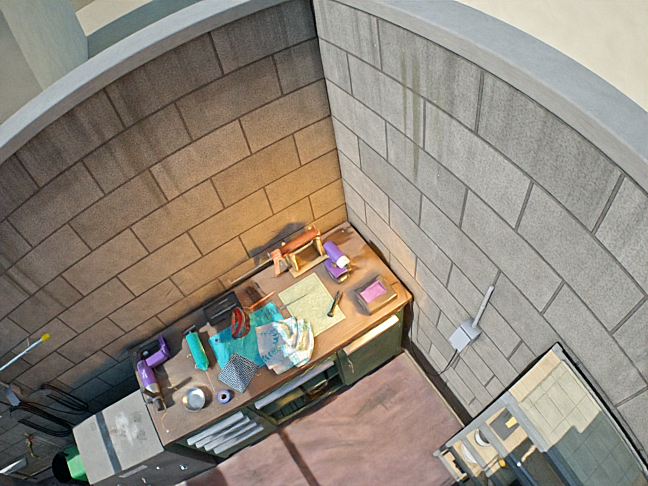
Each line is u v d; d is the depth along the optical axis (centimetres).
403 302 193.4
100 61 108.0
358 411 249.5
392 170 148.3
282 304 203.8
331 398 257.7
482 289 131.1
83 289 158.6
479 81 80.6
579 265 79.4
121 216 146.9
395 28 95.6
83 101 106.4
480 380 170.0
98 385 210.3
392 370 261.7
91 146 119.4
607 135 54.9
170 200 156.0
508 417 118.9
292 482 227.7
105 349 193.1
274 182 181.1
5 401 169.3
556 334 99.9
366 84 128.6
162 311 199.0
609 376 81.1
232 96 138.6
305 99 157.2
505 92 75.0
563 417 84.5
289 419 253.5
